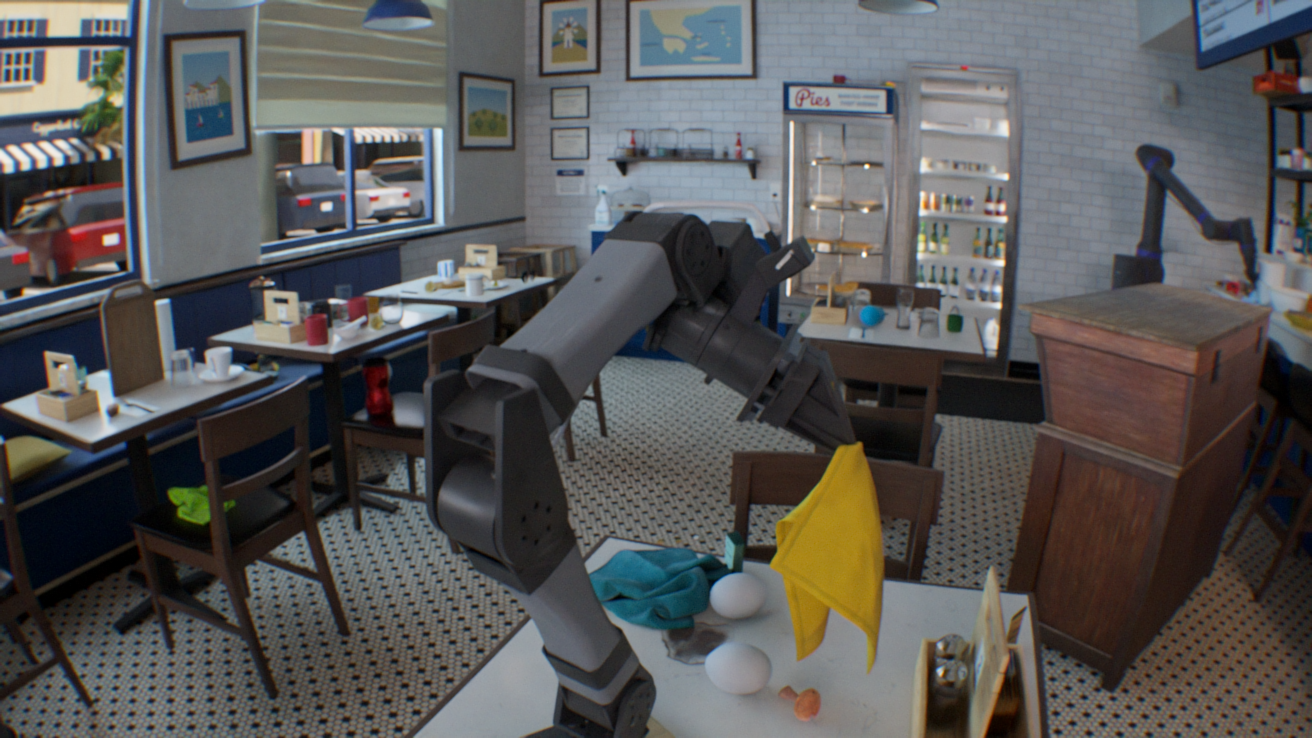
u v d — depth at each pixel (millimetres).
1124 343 1624
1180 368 1490
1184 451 1537
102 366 2637
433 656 2095
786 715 820
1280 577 2089
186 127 2937
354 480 2786
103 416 1801
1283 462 2099
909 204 4867
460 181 5077
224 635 2083
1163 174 3008
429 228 4766
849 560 667
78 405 1771
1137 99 4072
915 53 4604
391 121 4292
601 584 1051
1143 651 1881
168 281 2995
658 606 1031
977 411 4198
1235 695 1557
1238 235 2703
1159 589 1716
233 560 1783
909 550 2403
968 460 3502
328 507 2970
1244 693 1551
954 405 4315
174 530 1808
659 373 5033
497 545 497
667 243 601
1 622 1366
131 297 2006
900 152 4818
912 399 3173
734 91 5132
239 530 1845
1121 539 1718
